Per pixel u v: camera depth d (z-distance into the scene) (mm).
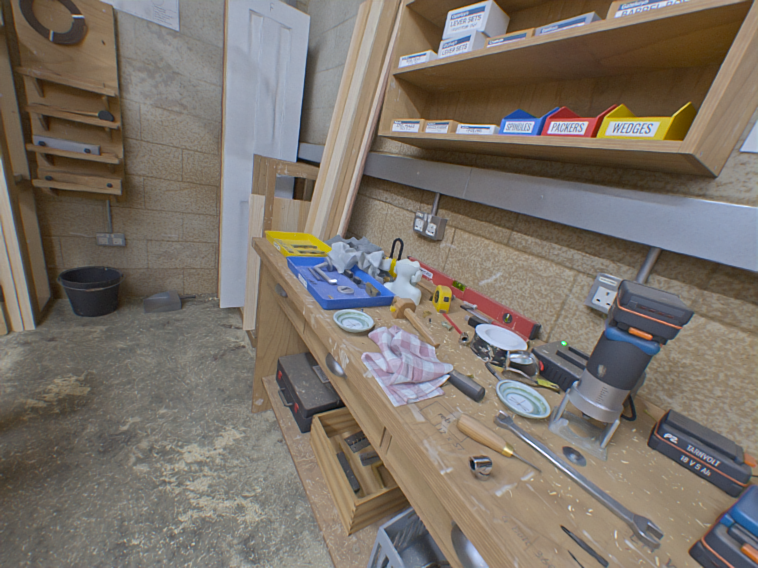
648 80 676
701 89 610
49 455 1167
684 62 610
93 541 962
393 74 1078
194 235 2388
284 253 1097
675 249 581
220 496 1158
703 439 504
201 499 1134
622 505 424
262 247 1162
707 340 619
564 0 810
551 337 870
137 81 1889
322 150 1842
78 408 1372
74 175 1792
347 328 679
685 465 514
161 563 947
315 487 1043
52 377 1497
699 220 554
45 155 1673
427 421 495
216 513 1103
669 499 450
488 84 969
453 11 903
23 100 1683
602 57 659
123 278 2065
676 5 485
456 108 1115
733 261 522
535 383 646
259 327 1372
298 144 2162
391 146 1451
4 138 1503
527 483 425
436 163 1081
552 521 381
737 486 473
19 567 876
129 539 985
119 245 2131
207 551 998
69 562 907
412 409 514
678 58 601
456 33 900
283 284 942
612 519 400
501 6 907
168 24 1861
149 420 1390
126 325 1984
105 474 1147
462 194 991
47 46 1622
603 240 761
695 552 369
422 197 1287
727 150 565
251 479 1241
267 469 1293
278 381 1447
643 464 505
